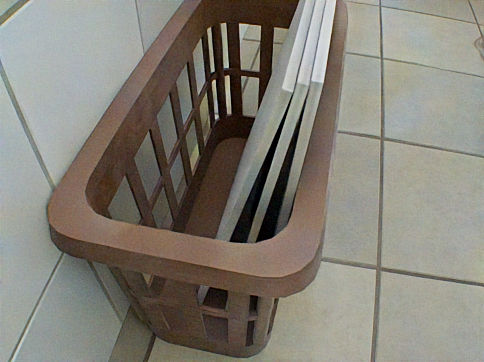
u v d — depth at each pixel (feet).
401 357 1.289
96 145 0.928
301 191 0.853
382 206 1.680
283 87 0.680
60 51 0.786
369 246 1.555
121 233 0.782
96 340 1.157
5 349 0.744
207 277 0.760
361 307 1.401
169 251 0.760
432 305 1.404
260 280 0.738
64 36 0.788
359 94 2.127
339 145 1.889
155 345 1.307
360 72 2.251
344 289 1.443
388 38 2.497
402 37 2.513
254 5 1.444
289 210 0.898
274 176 0.832
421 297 1.424
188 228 1.578
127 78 1.102
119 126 0.968
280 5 1.426
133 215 1.304
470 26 2.665
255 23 1.492
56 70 0.786
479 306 1.397
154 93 1.133
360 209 1.664
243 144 1.862
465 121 2.022
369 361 1.283
